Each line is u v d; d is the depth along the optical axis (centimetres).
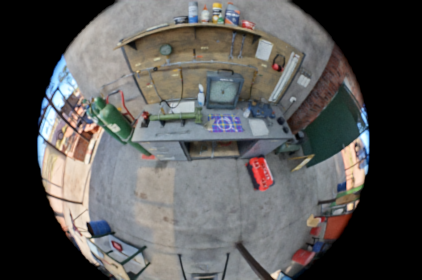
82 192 105.1
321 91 70.2
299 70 58.5
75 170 128.2
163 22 33.5
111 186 134.1
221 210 129.2
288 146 140.1
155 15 24.6
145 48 50.8
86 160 142.8
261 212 122.5
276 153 168.0
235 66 75.1
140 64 64.0
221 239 104.3
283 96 99.7
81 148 139.8
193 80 90.7
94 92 71.2
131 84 84.5
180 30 42.6
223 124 97.3
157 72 76.9
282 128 97.7
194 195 140.7
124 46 40.4
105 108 63.6
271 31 33.9
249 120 98.8
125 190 135.2
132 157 167.0
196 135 91.2
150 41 46.0
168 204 132.0
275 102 112.1
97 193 118.9
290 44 37.2
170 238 102.9
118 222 100.4
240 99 105.7
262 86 92.5
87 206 91.8
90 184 124.1
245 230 109.5
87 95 68.2
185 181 151.0
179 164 164.1
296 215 105.3
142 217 115.9
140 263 50.5
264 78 82.4
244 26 32.5
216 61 68.6
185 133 92.2
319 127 117.6
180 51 61.0
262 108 103.1
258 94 104.1
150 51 55.0
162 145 102.6
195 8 20.9
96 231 47.5
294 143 135.3
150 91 96.7
